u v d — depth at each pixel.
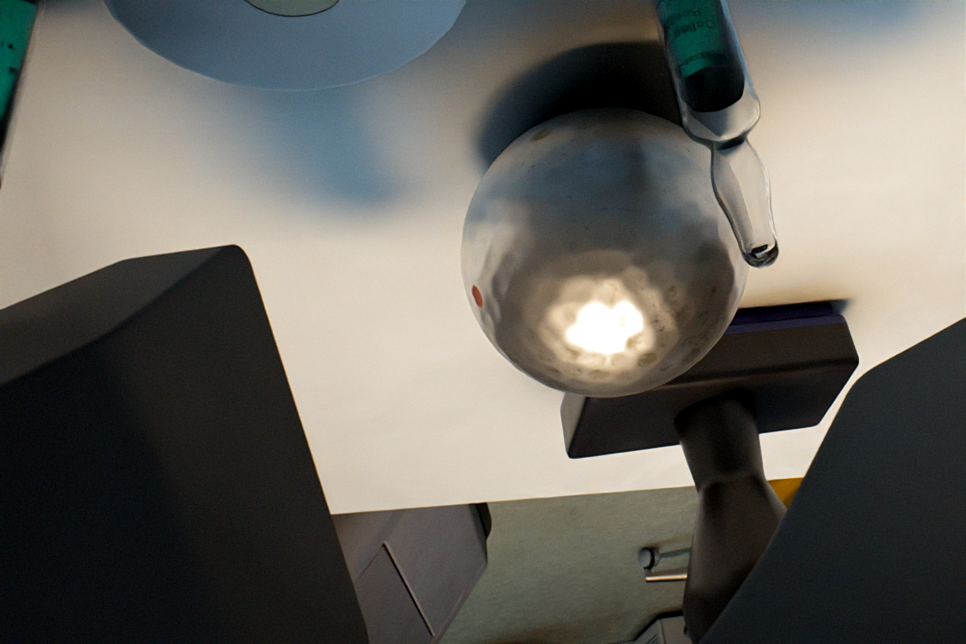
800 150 0.193
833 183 0.203
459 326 0.211
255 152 0.160
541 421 0.251
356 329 0.203
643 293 0.141
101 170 0.155
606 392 0.150
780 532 0.056
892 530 0.056
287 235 0.176
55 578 0.084
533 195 0.145
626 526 2.983
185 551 0.095
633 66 0.165
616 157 0.147
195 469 0.098
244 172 0.163
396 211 0.178
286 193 0.168
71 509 0.085
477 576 1.022
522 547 2.915
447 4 0.128
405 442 0.243
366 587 0.784
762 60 0.171
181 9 0.119
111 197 0.160
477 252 0.148
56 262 0.168
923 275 0.241
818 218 0.212
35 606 0.082
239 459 0.107
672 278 0.143
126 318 0.091
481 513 1.011
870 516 0.057
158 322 0.096
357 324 0.201
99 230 0.165
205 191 0.164
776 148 0.190
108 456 0.088
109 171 0.156
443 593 0.949
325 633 0.122
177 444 0.096
